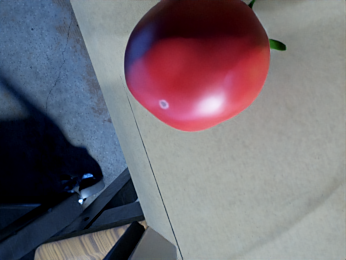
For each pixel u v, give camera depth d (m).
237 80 0.261
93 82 1.555
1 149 1.807
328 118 0.304
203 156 0.348
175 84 0.263
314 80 0.302
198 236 0.368
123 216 0.826
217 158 0.344
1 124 1.773
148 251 0.081
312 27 0.293
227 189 0.347
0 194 1.878
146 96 0.274
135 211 0.821
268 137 0.324
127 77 0.279
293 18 0.297
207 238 0.365
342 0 0.282
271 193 0.334
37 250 0.848
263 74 0.272
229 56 0.258
